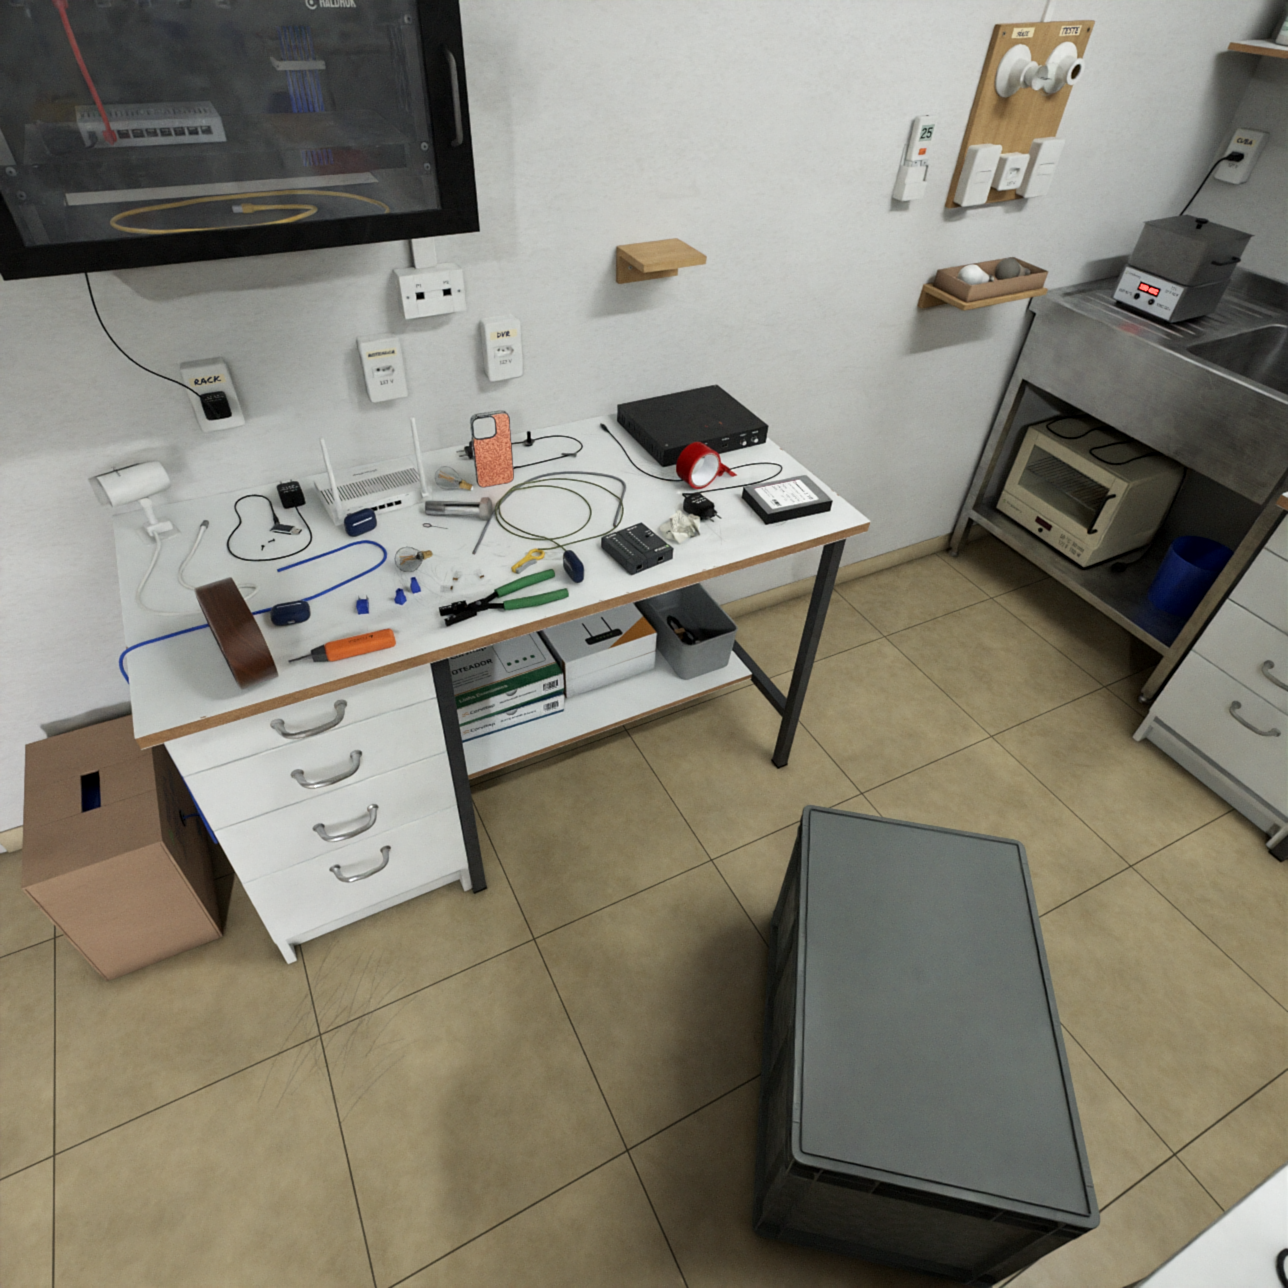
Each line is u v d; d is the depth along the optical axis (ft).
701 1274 4.444
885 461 7.986
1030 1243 3.785
